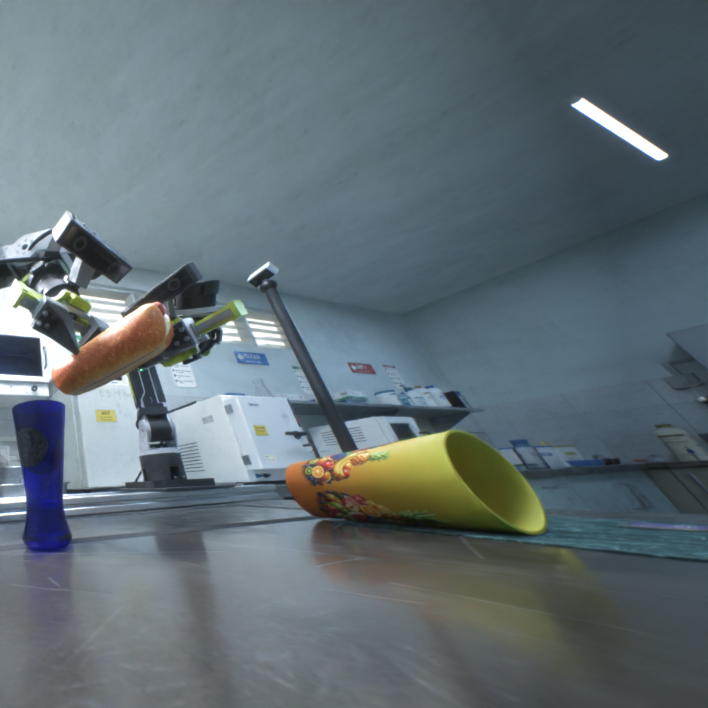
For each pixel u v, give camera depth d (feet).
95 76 3.800
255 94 4.056
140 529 0.946
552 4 3.384
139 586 0.433
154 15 3.325
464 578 0.404
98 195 5.372
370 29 3.509
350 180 5.319
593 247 6.974
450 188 5.564
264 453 3.468
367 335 8.834
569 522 0.722
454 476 0.649
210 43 3.560
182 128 4.408
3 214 5.656
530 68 3.924
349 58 3.746
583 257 7.083
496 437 8.133
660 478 5.487
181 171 5.023
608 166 5.290
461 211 6.078
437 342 9.237
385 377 8.141
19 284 0.999
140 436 2.141
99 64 3.693
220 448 3.914
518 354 7.868
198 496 1.742
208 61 3.712
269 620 0.313
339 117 4.365
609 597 0.328
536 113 4.434
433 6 3.356
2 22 3.322
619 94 4.251
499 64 3.870
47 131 4.365
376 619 0.305
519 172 5.321
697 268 5.965
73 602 0.386
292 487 1.000
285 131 4.510
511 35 3.613
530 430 7.647
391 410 6.533
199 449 4.264
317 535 0.727
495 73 3.957
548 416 7.419
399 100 4.198
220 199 5.563
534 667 0.222
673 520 0.703
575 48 3.754
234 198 5.556
